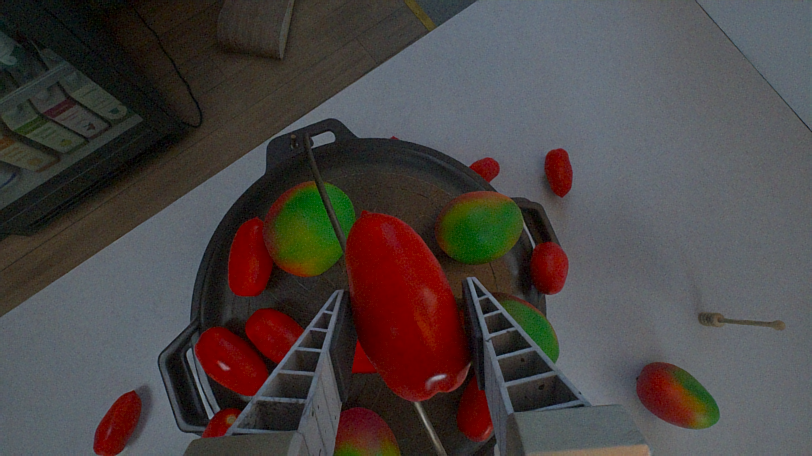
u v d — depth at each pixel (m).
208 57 1.449
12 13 0.676
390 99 0.569
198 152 1.388
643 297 0.561
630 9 0.641
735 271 0.584
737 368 0.559
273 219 0.302
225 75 1.444
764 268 0.590
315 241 0.294
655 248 0.576
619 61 0.622
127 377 0.474
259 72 1.460
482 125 0.578
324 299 0.355
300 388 0.107
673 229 0.584
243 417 0.093
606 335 0.546
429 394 0.122
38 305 0.476
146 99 1.065
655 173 0.596
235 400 0.336
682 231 0.585
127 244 0.498
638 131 0.605
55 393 0.463
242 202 0.392
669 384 0.482
